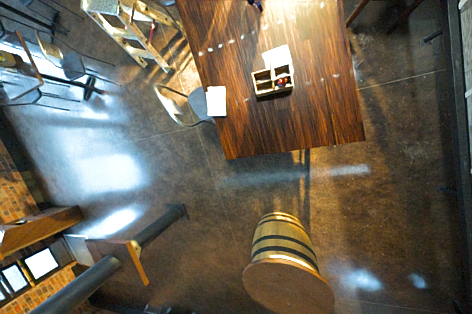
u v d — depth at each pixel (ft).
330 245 6.325
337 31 2.450
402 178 5.087
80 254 12.444
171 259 9.394
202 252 8.504
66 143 9.661
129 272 4.854
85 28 7.253
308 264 3.999
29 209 11.298
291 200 6.349
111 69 7.377
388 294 6.117
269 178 6.398
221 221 7.630
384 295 6.172
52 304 3.535
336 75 2.587
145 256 10.068
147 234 6.065
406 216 5.309
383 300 6.231
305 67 2.685
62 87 8.604
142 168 8.312
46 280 11.269
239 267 7.996
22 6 8.047
